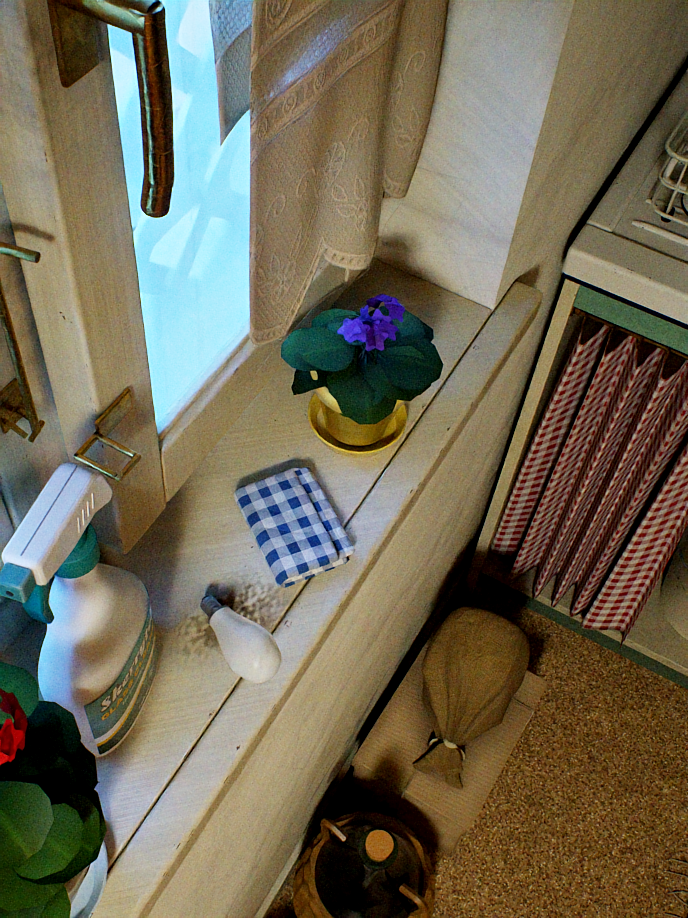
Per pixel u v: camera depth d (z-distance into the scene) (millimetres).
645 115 1426
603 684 1833
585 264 1225
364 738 1701
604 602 1683
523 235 1033
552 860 1647
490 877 1626
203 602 828
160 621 832
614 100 1152
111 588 659
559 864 1644
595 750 1760
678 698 1825
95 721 707
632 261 1215
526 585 1827
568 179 1117
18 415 666
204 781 758
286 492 891
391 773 1548
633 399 1406
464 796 1534
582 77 946
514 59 855
